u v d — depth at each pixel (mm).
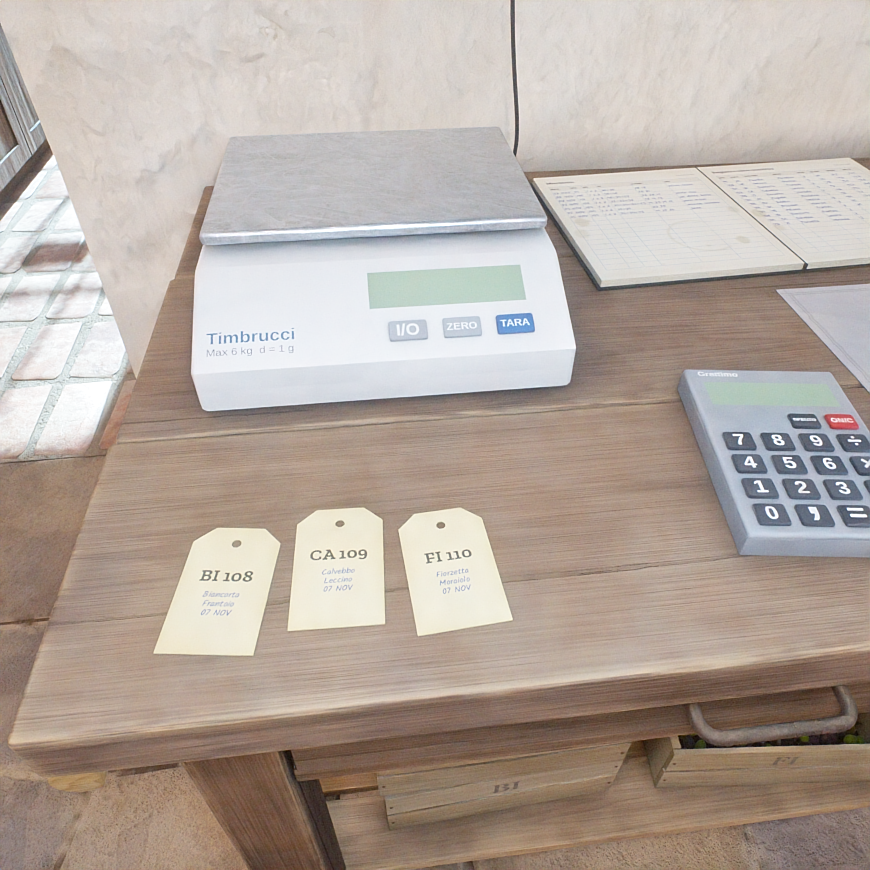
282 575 372
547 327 467
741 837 1013
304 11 667
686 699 356
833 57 755
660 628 349
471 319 464
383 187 528
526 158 792
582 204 703
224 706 318
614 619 353
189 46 676
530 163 797
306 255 485
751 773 830
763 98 777
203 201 725
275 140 602
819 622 352
